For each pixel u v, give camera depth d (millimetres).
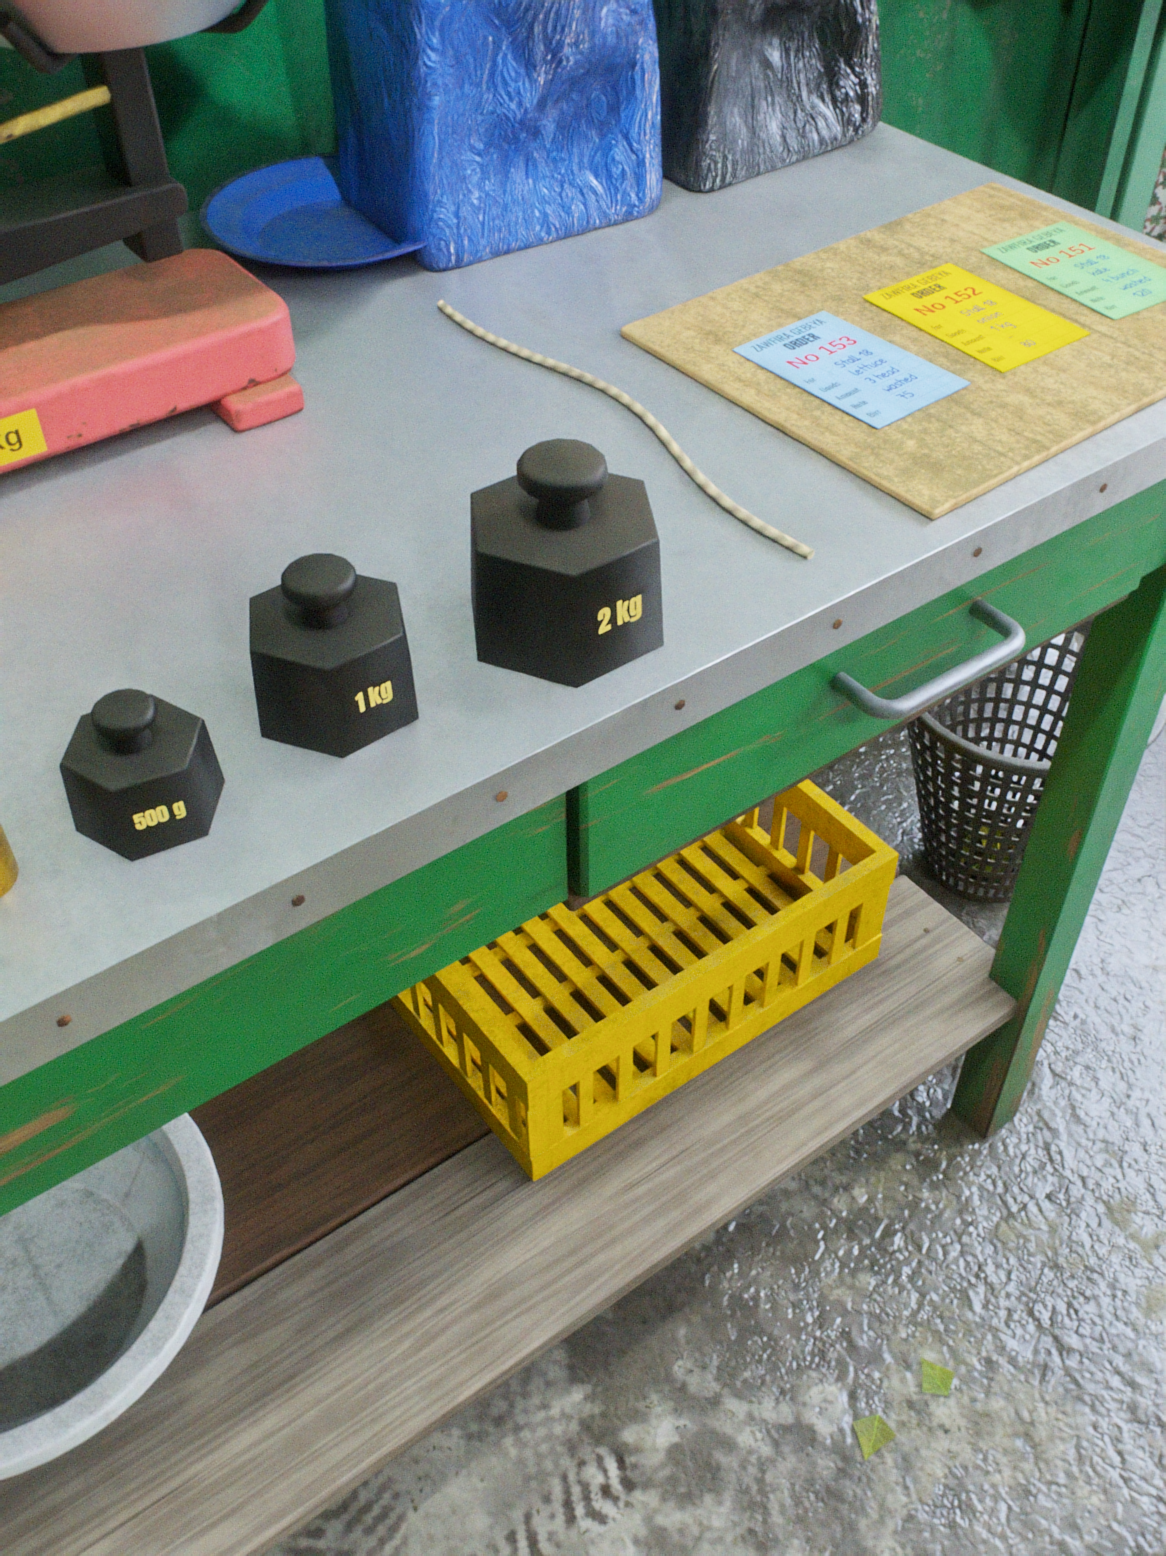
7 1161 582
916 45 1259
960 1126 1378
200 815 538
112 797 516
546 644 596
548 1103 1063
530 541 585
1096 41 1371
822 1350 1226
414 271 874
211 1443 977
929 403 750
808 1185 1335
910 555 669
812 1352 1225
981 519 689
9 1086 559
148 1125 622
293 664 551
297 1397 999
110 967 503
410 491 708
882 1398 1197
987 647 819
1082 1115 1386
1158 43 1368
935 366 777
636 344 807
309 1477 962
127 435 745
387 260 885
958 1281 1269
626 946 1262
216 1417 990
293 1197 1106
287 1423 987
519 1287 1055
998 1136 1371
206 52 906
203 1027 608
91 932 513
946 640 786
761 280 851
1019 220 907
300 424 752
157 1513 946
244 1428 984
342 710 561
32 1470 966
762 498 703
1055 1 1325
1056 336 801
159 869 534
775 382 768
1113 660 985
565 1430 1180
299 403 754
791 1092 1171
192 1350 1023
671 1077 1157
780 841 1307
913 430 734
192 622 637
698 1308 1252
